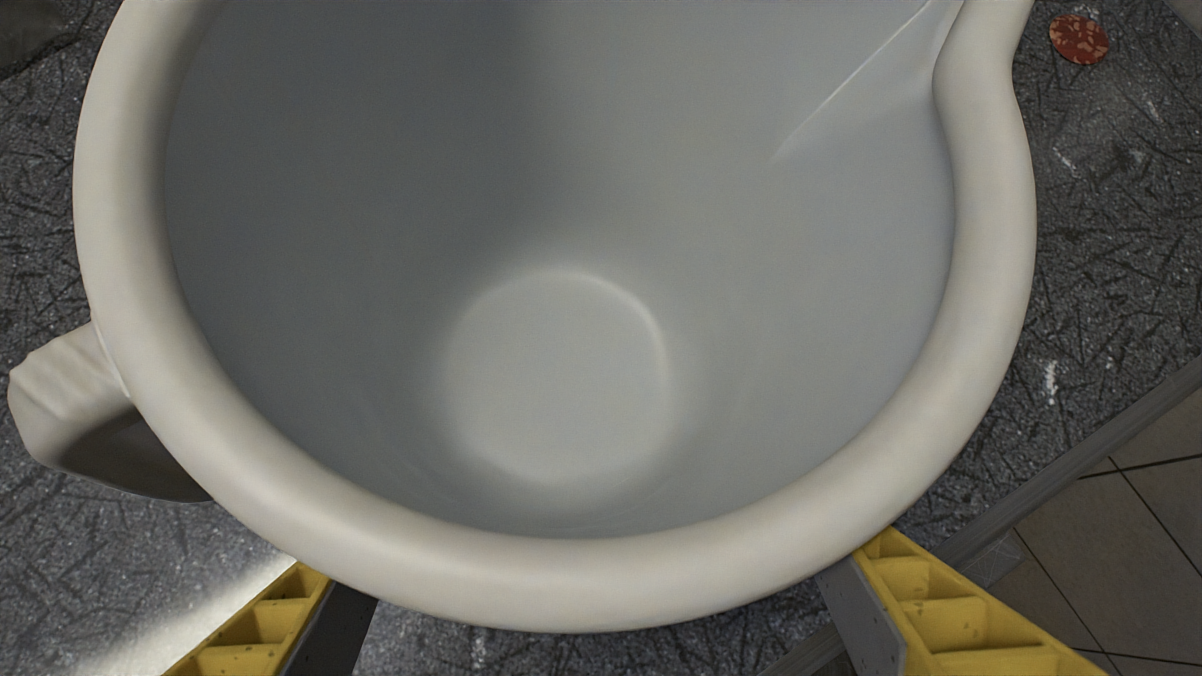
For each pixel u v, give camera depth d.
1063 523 0.743
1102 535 0.701
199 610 0.287
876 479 0.118
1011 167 0.141
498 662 0.288
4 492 0.296
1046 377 0.339
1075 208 0.368
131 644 0.282
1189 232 0.367
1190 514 0.597
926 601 0.120
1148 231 0.366
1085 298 0.352
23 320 0.319
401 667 0.285
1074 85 0.392
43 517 0.294
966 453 0.325
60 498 0.297
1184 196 0.374
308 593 0.148
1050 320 0.348
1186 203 0.373
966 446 0.326
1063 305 0.351
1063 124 0.383
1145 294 0.355
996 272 0.133
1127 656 0.756
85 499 0.297
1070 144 0.380
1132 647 0.742
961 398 0.124
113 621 0.284
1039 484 0.326
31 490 0.297
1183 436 0.567
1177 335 0.349
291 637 0.124
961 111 0.149
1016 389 0.336
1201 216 0.371
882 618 0.120
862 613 0.130
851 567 0.134
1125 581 0.704
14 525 0.293
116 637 0.282
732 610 0.299
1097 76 0.394
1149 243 0.364
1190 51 0.404
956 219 0.146
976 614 0.119
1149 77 0.396
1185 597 0.646
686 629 0.296
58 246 0.330
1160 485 0.610
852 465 0.120
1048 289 0.353
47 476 0.299
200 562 0.293
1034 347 0.343
